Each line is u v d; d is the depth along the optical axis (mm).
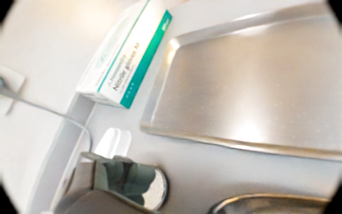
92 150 320
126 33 308
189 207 165
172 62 292
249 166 151
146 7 314
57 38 338
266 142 150
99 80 282
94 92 277
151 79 309
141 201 132
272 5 219
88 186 53
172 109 240
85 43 387
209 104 207
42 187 309
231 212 124
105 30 425
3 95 261
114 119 322
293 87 156
